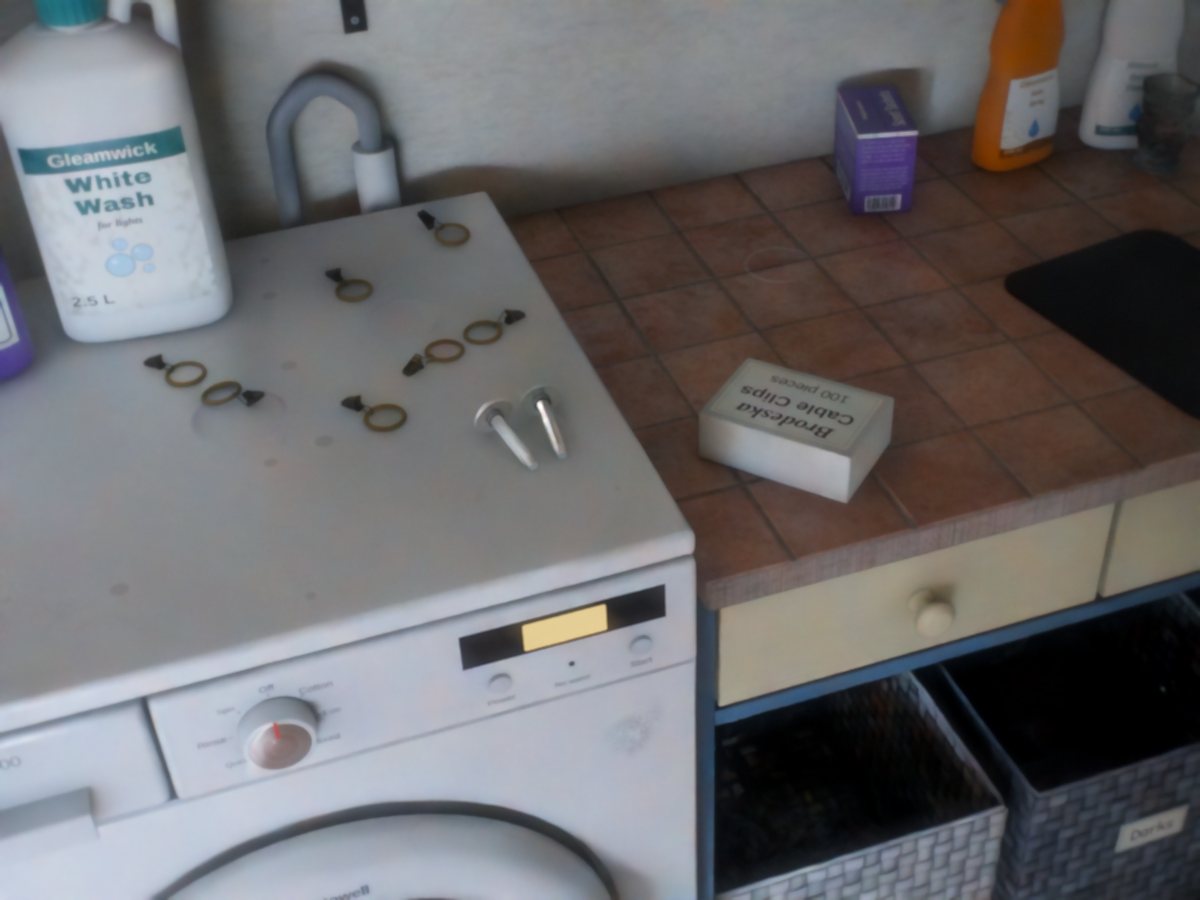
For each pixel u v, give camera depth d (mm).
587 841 1198
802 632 1221
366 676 1014
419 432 1146
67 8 1117
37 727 954
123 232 1205
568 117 1518
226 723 997
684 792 1202
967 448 1216
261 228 1479
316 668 995
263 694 993
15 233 1402
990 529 1165
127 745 980
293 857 1062
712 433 1197
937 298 1398
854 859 1517
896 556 1148
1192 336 1325
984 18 1611
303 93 1369
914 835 1530
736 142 1599
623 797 1181
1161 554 1316
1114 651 1961
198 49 1360
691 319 1387
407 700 1039
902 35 1590
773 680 1243
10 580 1029
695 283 1437
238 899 1052
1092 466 1190
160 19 1154
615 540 1036
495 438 1136
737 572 1109
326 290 1319
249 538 1054
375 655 1005
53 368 1238
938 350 1329
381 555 1034
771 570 1113
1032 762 1801
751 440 1180
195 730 992
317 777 1059
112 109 1145
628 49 1497
